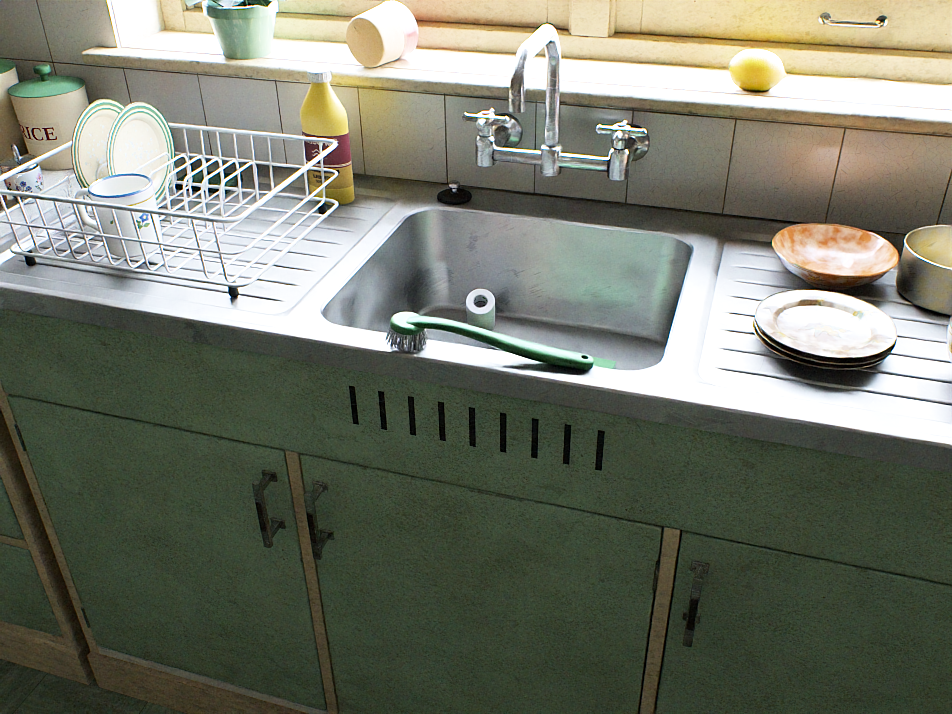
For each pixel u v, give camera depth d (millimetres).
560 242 1399
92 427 1345
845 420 948
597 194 1439
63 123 1550
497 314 1488
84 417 1338
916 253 1222
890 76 1346
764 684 1194
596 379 1019
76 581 1582
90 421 1339
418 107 1455
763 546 1076
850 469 983
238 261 1296
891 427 938
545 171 1321
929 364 1048
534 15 1489
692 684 1237
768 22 1387
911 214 1306
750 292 1199
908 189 1290
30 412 1372
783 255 1231
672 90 1315
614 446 1065
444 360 1055
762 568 1092
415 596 1320
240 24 1448
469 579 1264
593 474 1098
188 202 1480
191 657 1596
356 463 1214
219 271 1216
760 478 1025
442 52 1513
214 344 1151
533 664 1318
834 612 1093
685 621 1178
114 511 1438
